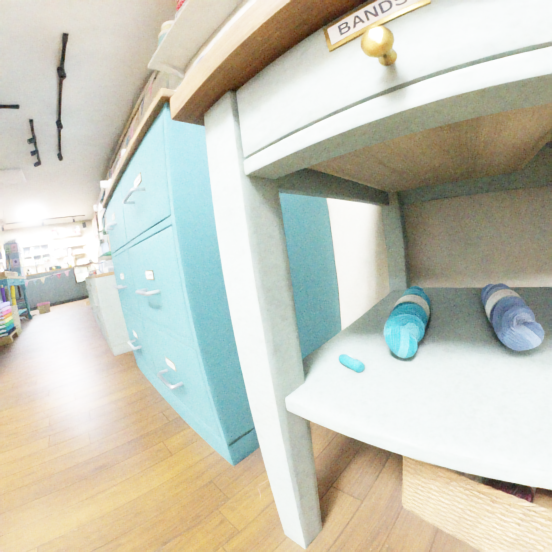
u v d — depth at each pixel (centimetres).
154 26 125.1
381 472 43.8
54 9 76.0
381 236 74.7
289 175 31.3
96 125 231.5
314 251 78.6
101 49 128.1
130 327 105.5
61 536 25.3
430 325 37.6
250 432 56.9
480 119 15.4
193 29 105.5
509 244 48.6
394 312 33.0
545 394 14.4
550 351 19.7
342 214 83.0
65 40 102.0
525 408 14.2
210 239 51.0
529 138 17.7
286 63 16.4
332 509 37.0
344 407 22.4
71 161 292.9
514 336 20.6
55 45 103.3
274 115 18.4
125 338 141.9
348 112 14.1
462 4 7.3
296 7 11.6
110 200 95.3
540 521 12.7
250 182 22.9
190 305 47.1
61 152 257.4
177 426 69.6
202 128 48.9
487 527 18.8
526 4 5.1
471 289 52.0
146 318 76.7
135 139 54.1
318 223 80.9
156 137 47.1
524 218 44.7
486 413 15.7
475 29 7.4
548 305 31.1
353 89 13.4
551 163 33.8
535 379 16.8
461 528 22.4
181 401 68.7
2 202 319.8
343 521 33.7
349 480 43.7
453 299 47.9
